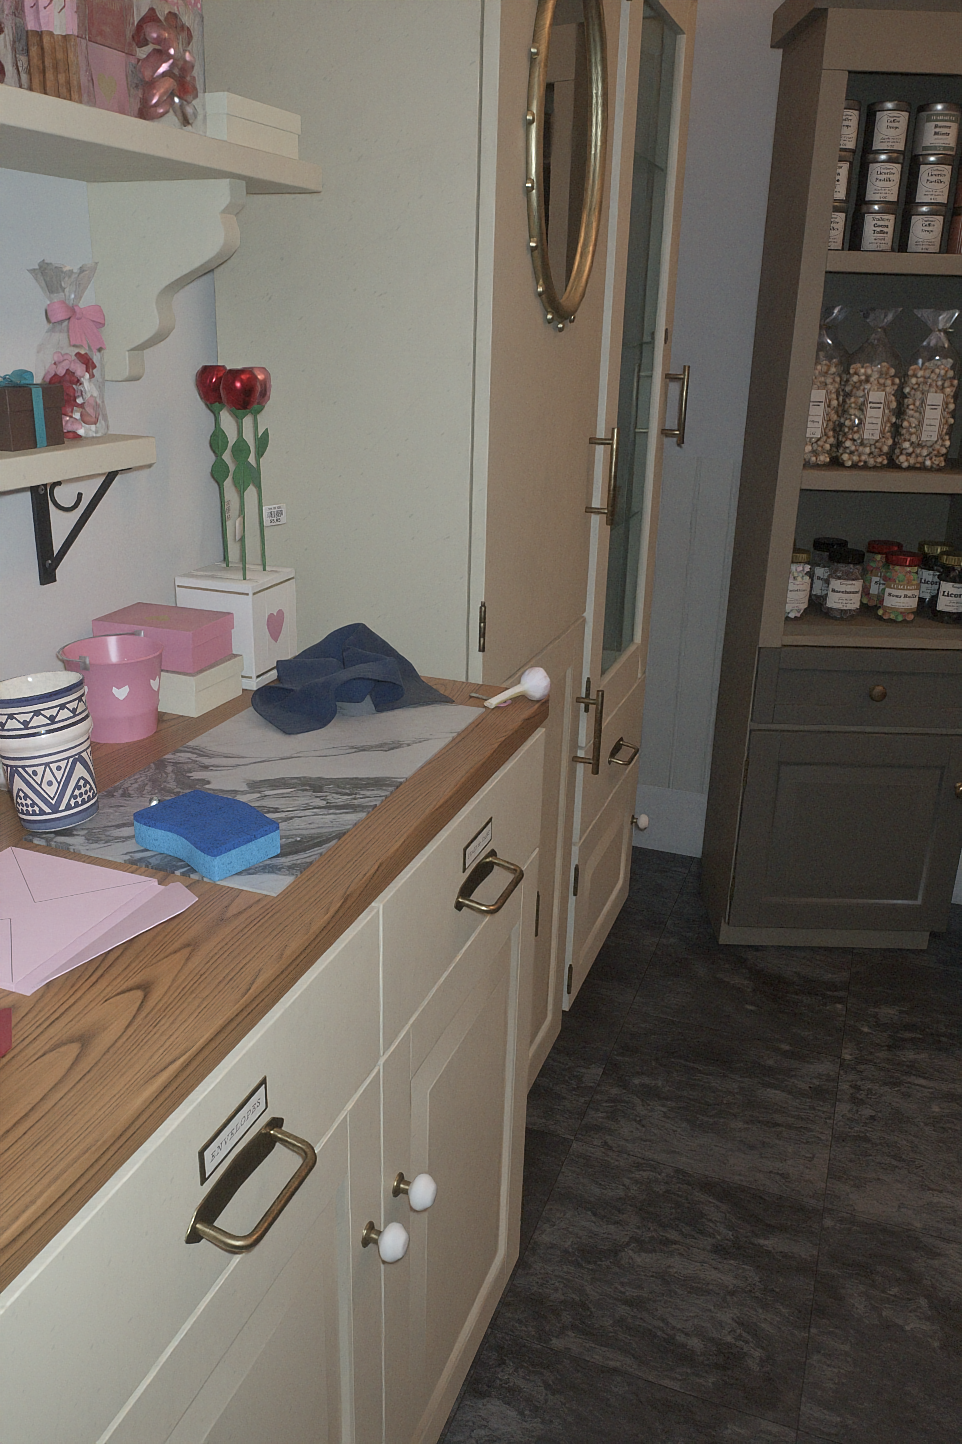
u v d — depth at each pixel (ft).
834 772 7.467
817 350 7.491
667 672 9.110
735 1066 6.823
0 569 3.491
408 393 4.097
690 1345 4.946
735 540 7.909
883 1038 7.119
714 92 7.698
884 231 6.509
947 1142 6.217
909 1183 5.913
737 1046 7.012
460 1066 3.769
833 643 7.217
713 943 8.166
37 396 3.080
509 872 3.980
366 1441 3.390
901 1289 5.255
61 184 3.495
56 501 3.577
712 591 8.776
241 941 2.478
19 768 2.868
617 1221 5.627
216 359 4.414
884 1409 4.662
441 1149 3.700
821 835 7.607
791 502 6.879
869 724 7.330
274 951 2.442
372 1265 3.219
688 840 9.451
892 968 7.897
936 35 6.017
